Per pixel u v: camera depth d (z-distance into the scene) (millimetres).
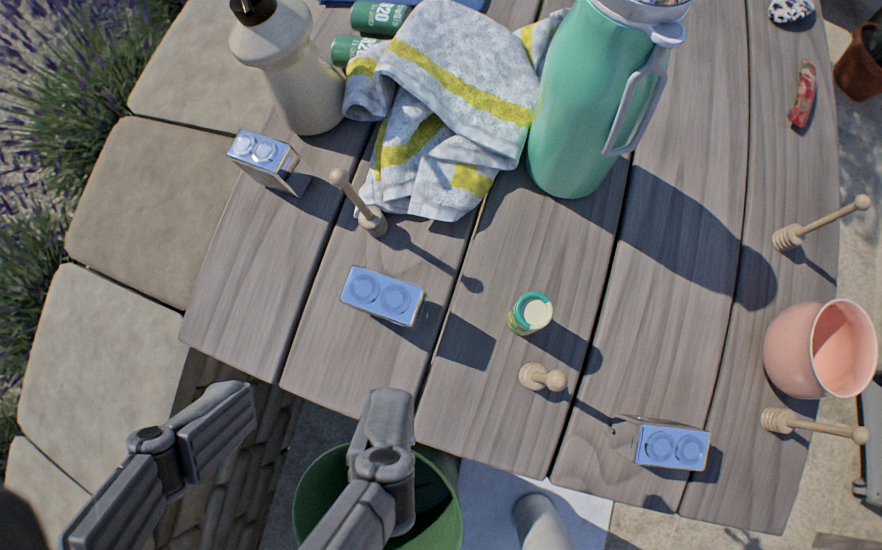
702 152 337
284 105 338
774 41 349
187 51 753
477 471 1092
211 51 742
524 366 316
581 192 323
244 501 974
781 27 351
